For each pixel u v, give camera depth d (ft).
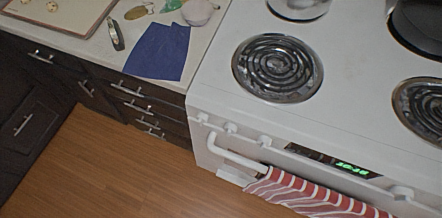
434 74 1.850
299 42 2.126
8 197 4.641
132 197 4.426
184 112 2.699
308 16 2.165
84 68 3.018
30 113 4.117
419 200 1.705
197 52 2.188
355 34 2.115
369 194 1.967
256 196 4.229
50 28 2.430
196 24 2.226
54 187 4.657
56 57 2.937
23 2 2.743
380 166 1.599
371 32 2.109
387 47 2.014
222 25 2.326
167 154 4.770
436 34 1.961
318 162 1.898
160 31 2.358
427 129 1.631
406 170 1.545
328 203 2.045
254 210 4.122
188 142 3.765
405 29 1.936
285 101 1.854
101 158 4.860
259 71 2.140
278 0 2.185
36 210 4.475
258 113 1.835
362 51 2.019
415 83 1.842
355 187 1.968
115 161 4.801
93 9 2.612
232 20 2.347
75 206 4.442
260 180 2.259
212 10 2.218
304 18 2.186
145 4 2.592
